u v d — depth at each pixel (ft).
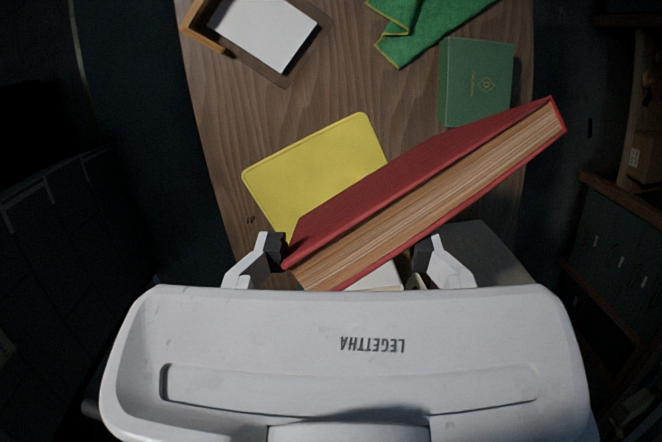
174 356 0.339
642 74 3.090
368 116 1.722
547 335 0.347
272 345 0.358
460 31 1.513
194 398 0.308
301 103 1.662
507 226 2.144
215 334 0.366
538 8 3.440
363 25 1.484
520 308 0.383
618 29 3.505
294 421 0.288
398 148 1.822
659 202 3.708
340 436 0.241
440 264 0.502
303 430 0.253
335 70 1.590
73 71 3.345
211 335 0.365
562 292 5.760
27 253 2.312
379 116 1.726
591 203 4.487
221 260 5.029
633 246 3.577
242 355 0.346
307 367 0.337
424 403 0.307
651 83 3.092
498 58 1.443
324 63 1.568
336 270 0.531
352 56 1.560
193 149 4.132
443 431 0.274
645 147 3.376
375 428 0.248
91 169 3.512
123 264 4.068
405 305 0.398
